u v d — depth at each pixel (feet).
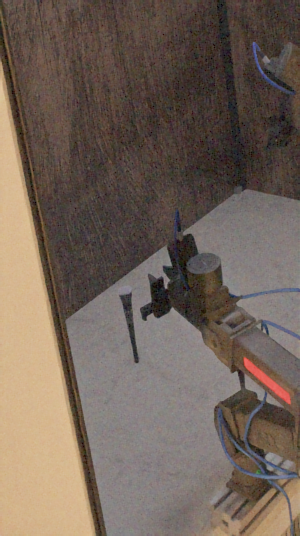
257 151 9.039
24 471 4.636
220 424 5.270
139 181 8.289
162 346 7.228
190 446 6.144
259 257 8.092
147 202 8.402
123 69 7.950
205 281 5.170
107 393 6.853
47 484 4.497
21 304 4.077
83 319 7.832
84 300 8.011
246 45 8.679
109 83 7.857
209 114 8.844
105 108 7.865
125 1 7.854
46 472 4.461
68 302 7.879
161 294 5.570
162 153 8.452
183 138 8.628
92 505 4.307
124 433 6.410
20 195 3.774
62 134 7.564
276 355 4.820
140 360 7.129
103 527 4.383
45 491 4.540
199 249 8.451
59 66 7.439
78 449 4.192
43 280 3.893
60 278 7.774
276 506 5.515
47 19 7.284
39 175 7.452
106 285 8.177
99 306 7.960
